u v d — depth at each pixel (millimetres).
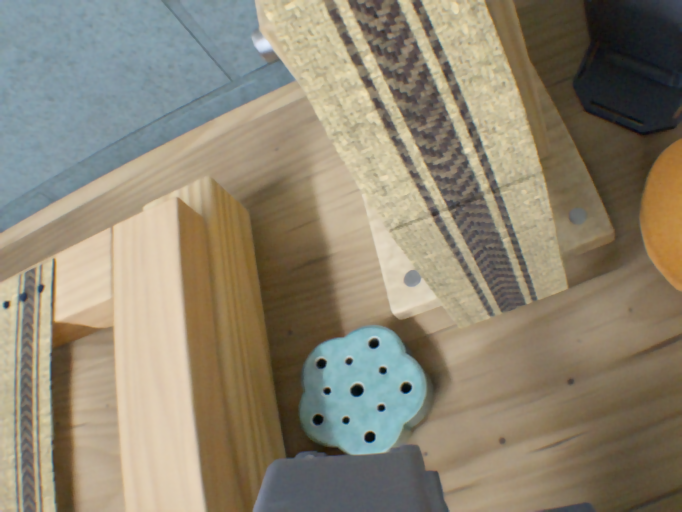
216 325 316
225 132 448
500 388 296
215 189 364
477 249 212
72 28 380
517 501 269
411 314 326
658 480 245
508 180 182
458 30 148
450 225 195
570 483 262
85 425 388
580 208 302
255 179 416
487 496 276
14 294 349
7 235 513
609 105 331
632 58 327
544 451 274
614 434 264
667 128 312
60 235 478
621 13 298
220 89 458
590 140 331
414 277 323
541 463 272
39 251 482
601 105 334
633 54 320
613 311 288
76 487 369
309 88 157
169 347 287
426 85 156
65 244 471
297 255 377
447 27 148
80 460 377
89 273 330
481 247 211
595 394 275
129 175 472
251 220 402
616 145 323
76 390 403
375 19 148
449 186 181
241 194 415
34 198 516
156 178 457
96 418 386
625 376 273
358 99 159
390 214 188
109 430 378
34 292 341
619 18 302
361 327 322
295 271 373
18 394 313
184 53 421
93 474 368
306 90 158
